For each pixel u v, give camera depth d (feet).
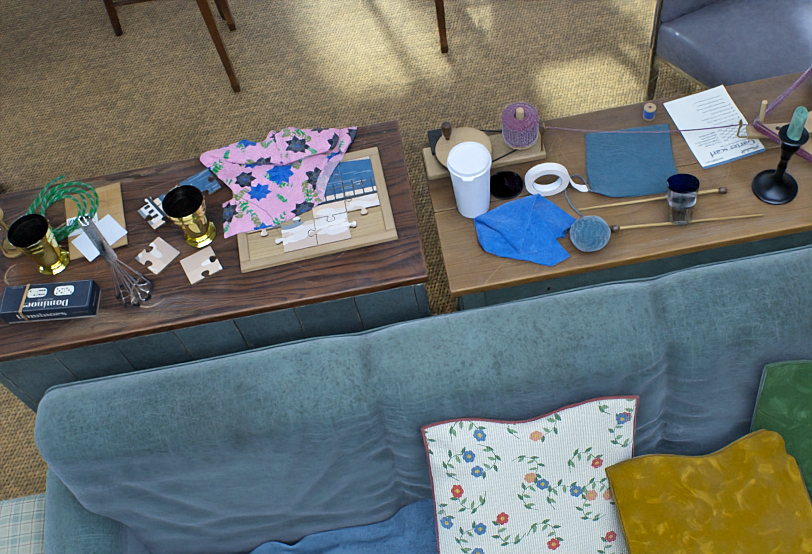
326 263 6.351
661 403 6.234
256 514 6.543
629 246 6.489
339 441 5.993
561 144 7.020
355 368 5.892
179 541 6.743
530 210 6.623
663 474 6.026
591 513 6.045
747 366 5.993
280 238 6.460
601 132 7.027
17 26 12.109
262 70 11.243
